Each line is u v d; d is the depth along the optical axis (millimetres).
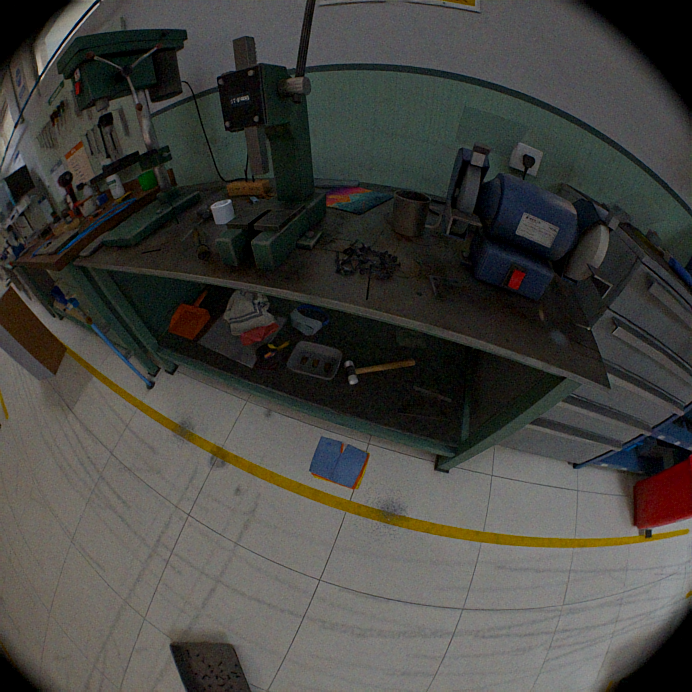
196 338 1112
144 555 700
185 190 868
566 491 785
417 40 295
